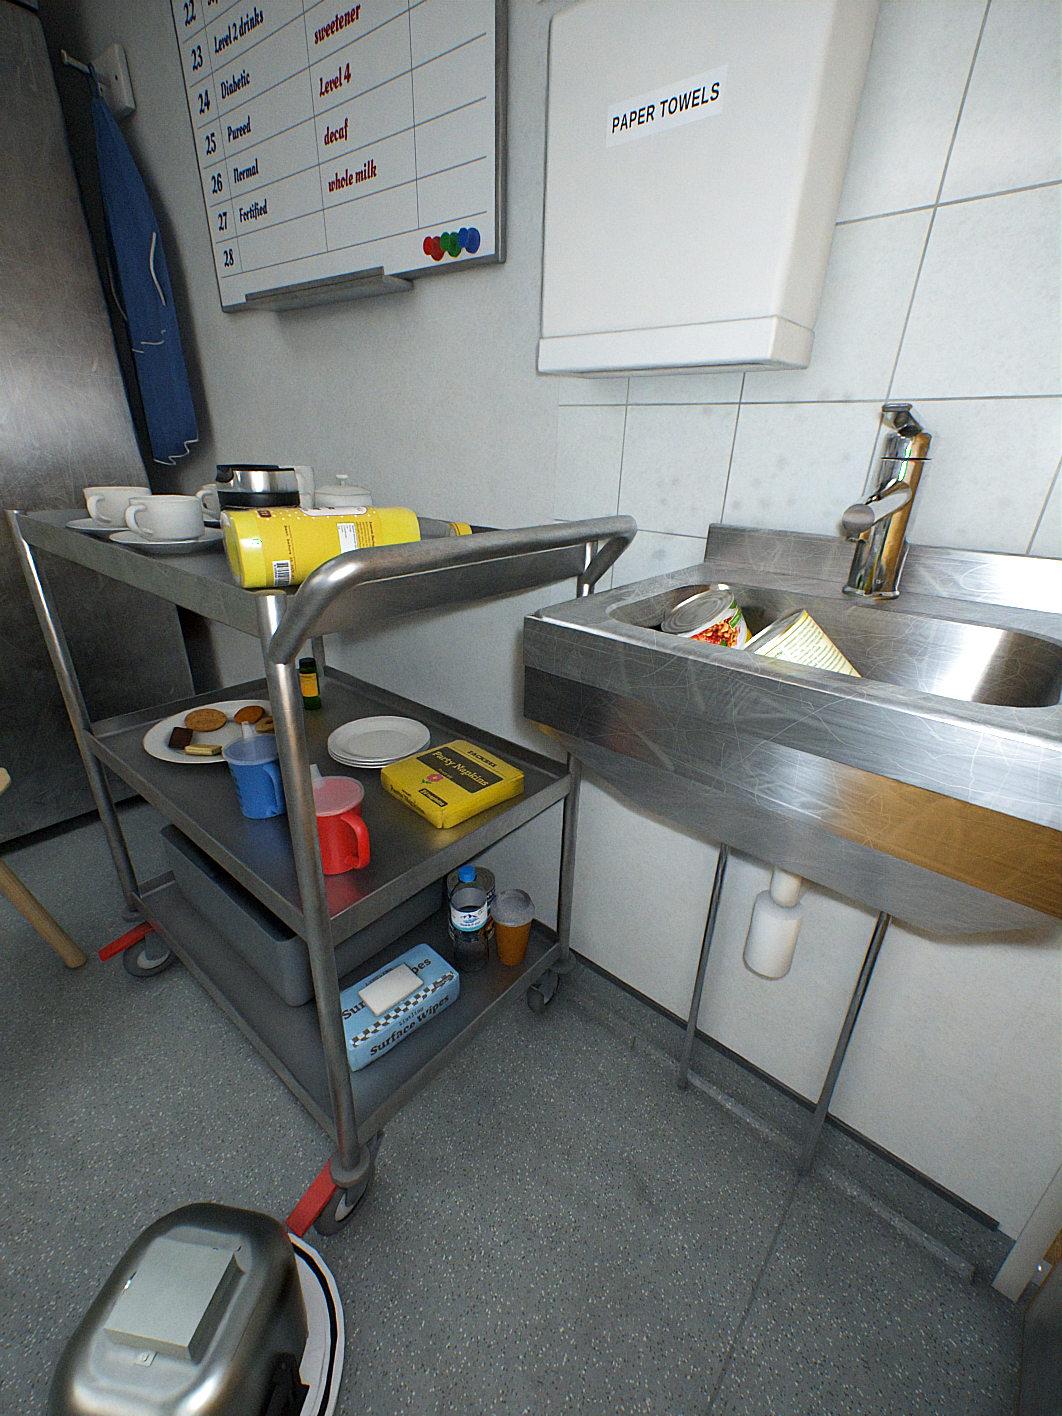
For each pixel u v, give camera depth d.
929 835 0.375
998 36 0.507
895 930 0.772
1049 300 0.528
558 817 1.106
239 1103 1.020
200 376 1.442
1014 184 0.523
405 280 0.944
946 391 0.587
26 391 1.360
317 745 1.076
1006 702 0.533
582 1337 0.772
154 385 1.467
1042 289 0.529
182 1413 0.583
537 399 0.876
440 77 0.813
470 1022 0.941
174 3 1.097
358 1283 0.814
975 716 0.347
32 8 1.232
